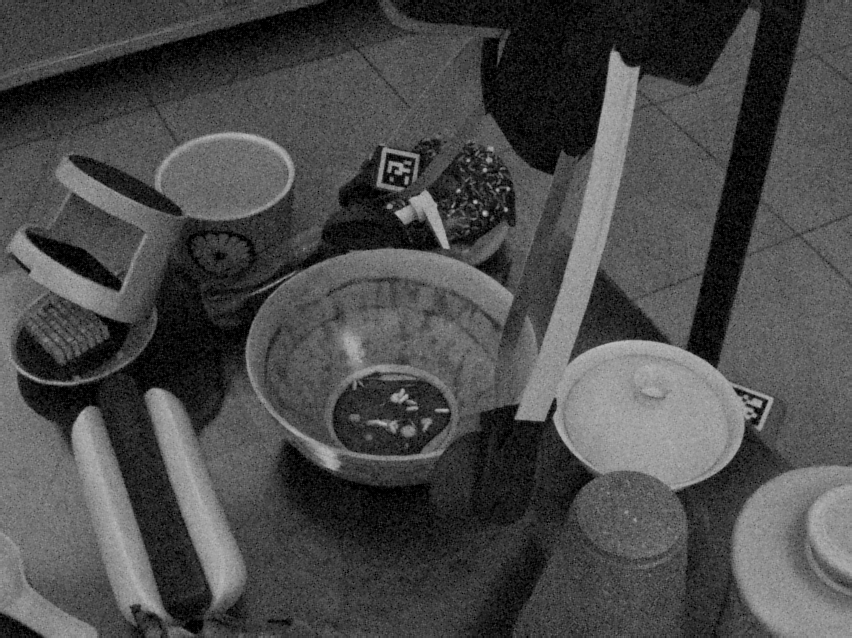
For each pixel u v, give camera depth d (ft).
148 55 7.547
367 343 2.322
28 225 2.266
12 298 2.464
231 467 2.182
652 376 2.075
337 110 7.177
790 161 6.984
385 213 1.879
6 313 2.433
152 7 6.626
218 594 1.842
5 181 6.648
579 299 1.449
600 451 2.031
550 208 1.502
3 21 6.226
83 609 1.964
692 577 2.047
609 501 1.721
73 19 6.429
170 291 2.491
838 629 1.636
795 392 5.728
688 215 6.607
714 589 2.031
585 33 1.393
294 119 7.104
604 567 1.671
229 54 7.571
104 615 1.958
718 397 2.130
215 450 2.207
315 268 2.248
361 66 7.507
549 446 2.239
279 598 1.996
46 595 1.979
